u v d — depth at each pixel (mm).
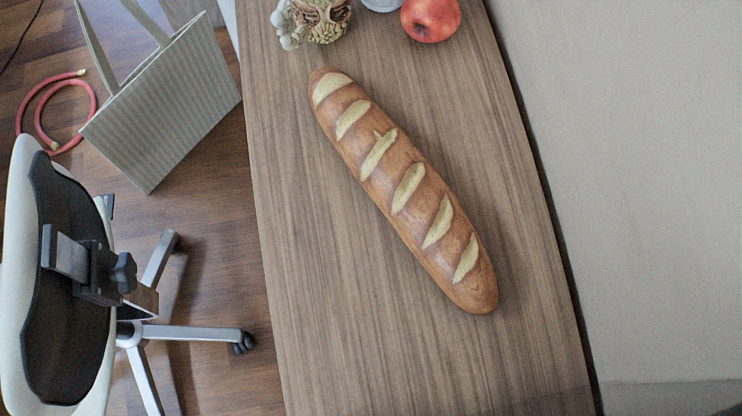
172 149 1410
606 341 539
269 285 589
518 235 607
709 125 324
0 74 1576
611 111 458
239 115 1528
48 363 539
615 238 491
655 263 424
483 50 676
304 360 567
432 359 568
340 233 606
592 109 493
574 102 528
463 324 578
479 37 681
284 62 668
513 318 580
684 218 373
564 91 546
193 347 1343
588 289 569
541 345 572
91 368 676
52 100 1548
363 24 685
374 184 581
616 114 450
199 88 1327
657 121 388
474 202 618
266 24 685
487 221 611
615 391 424
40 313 504
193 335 1241
